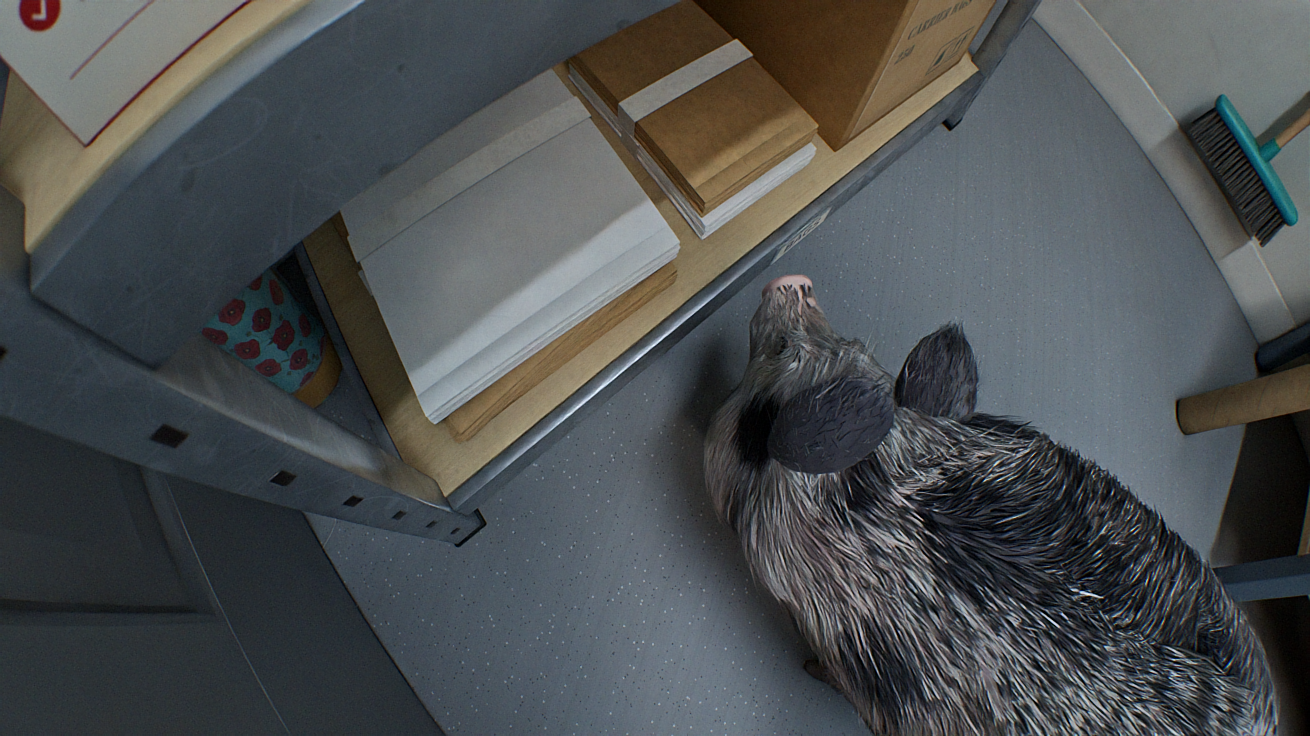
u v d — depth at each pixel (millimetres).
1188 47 611
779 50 562
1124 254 722
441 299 433
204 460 163
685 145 515
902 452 307
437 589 547
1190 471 608
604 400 531
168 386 128
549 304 433
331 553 550
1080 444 616
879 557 287
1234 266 699
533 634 538
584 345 494
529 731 508
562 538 568
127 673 192
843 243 686
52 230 81
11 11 52
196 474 164
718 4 599
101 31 73
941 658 258
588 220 458
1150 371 657
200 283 118
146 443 134
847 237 689
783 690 527
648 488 587
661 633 543
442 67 128
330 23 97
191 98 91
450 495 460
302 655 370
